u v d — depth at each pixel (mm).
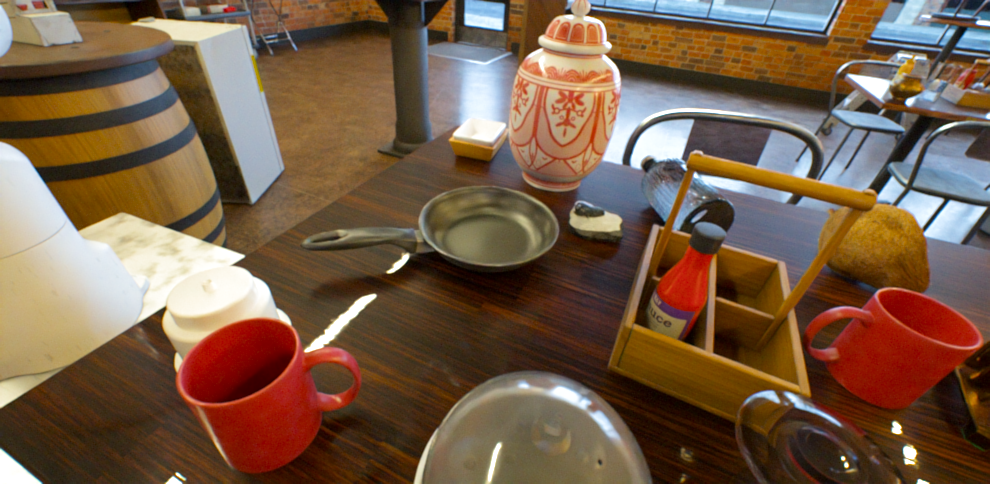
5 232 382
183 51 1783
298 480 319
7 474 362
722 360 359
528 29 4784
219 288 376
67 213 1341
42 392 364
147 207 1463
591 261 578
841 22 4559
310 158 2803
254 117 2239
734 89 5312
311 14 5936
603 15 5489
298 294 485
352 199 671
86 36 1379
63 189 1300
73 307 445
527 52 4928
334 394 382
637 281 441
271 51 4991
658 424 380
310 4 5871
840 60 4730
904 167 2212
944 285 589
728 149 1042
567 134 637
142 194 1435
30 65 1095
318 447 341
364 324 454
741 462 356
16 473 363
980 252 671
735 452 363
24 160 397
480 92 4393
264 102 2340
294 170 2644
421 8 2433
